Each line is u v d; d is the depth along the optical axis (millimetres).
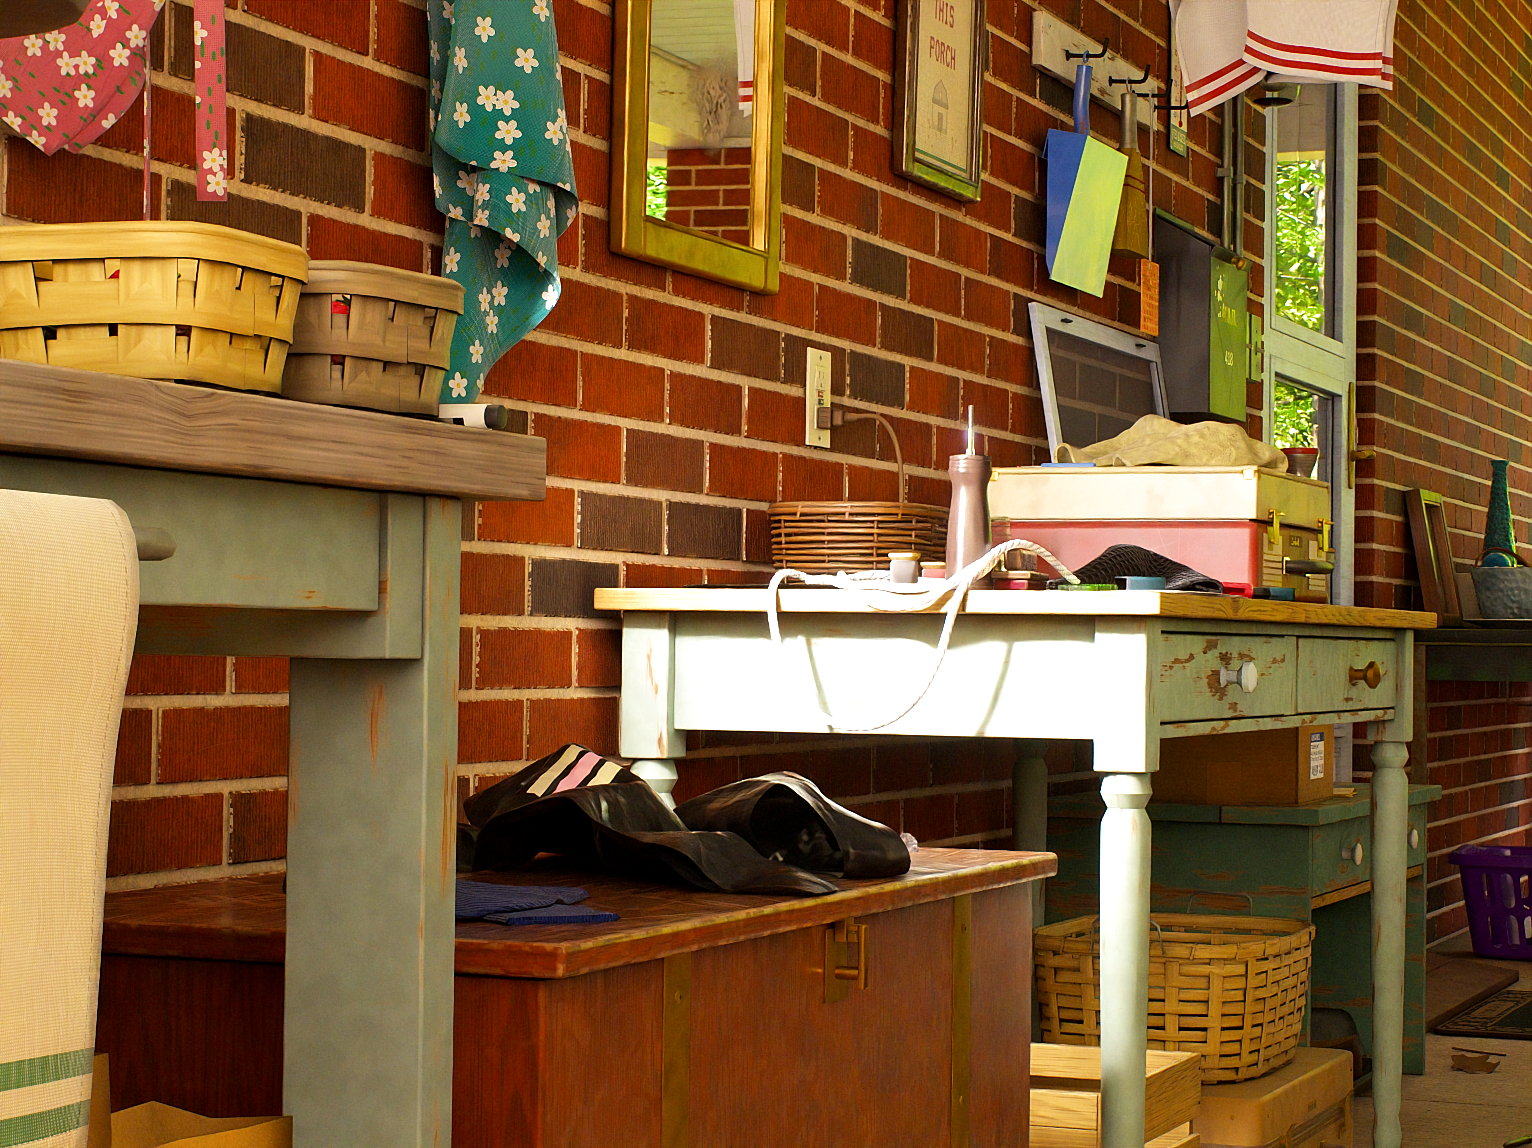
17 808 1256
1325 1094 4034
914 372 4148
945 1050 2688
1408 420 7203
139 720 2491
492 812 2676
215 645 1720
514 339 2971
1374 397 6868
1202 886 4484
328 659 1737
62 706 1280
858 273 3956
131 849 2483
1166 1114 3337
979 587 3115
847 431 3921
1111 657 3058
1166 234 5209
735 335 3593
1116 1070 3049
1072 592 3035
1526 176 8727
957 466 3124
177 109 2539
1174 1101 3367
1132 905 3050
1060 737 3092
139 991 2095
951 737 4298
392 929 1718
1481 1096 4967
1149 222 5011
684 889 2415
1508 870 7161
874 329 4010
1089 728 3081
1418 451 7313
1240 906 4462
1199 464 3924
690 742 3481
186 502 1510
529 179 2885
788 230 3742
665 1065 2151
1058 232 4572
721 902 2299
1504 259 8397
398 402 1679
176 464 1466
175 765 2539
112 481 1453
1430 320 7443
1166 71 5287
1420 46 7320
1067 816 4536
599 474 3265
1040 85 4647
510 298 2967
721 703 3228
